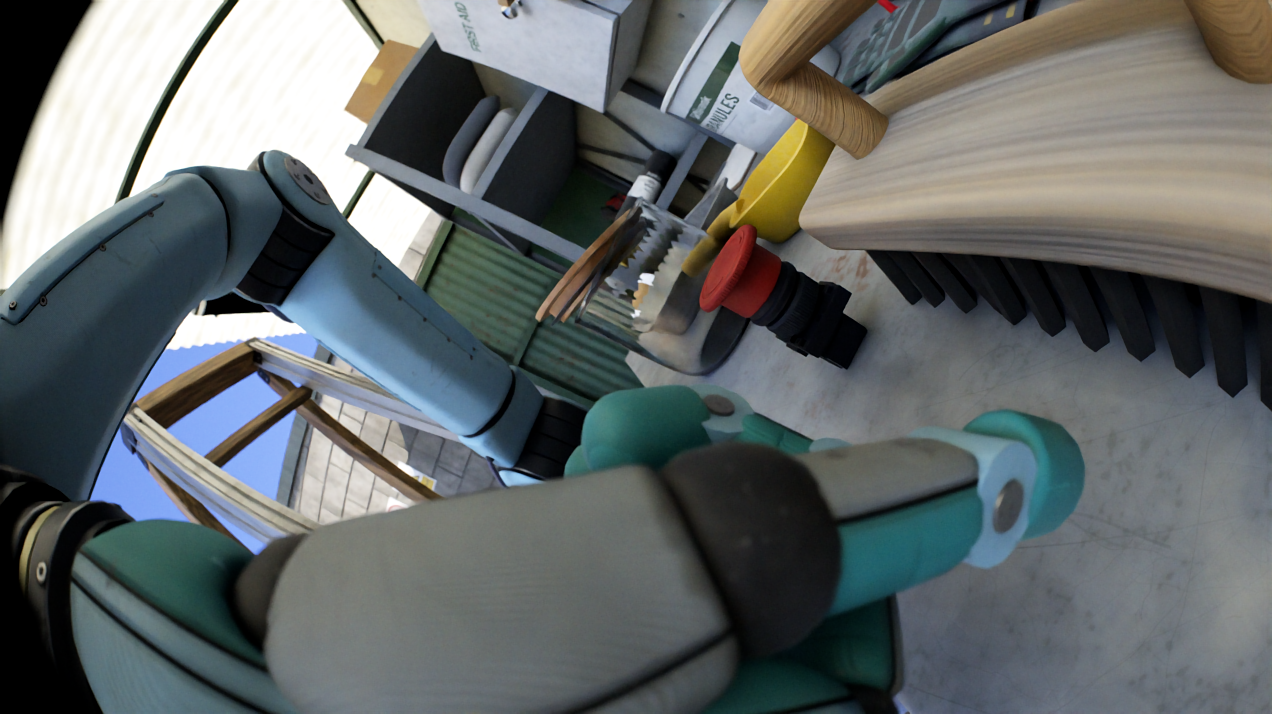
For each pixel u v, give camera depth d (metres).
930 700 0.081
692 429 0.073
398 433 2.810
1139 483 0.059
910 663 0.094
